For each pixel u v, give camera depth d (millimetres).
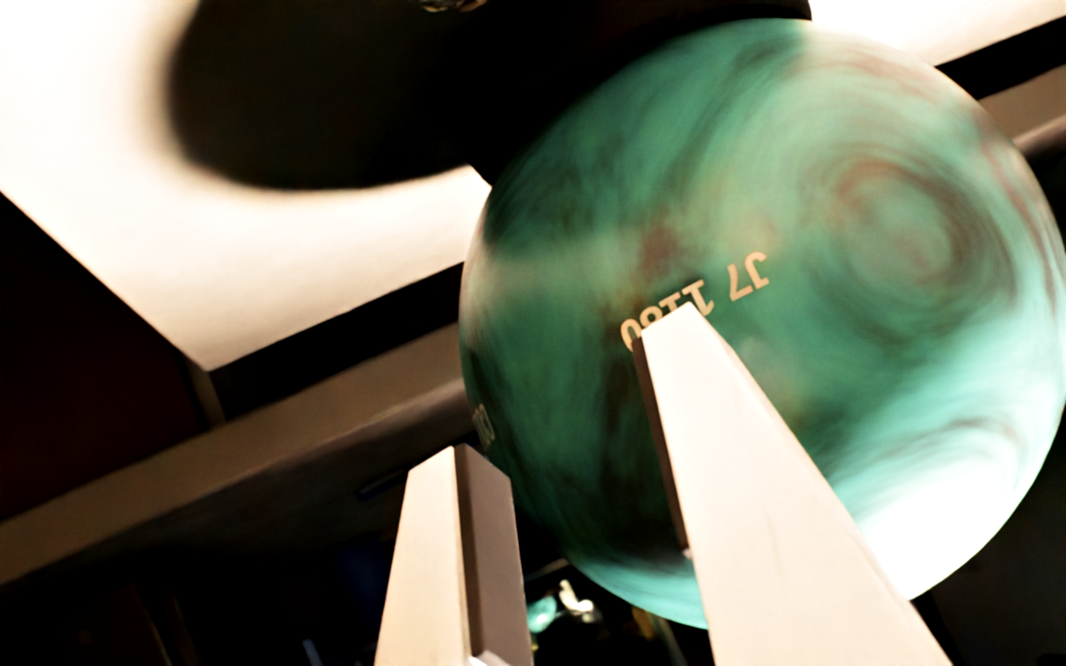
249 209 462
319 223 507
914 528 345
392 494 956
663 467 131
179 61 341
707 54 365
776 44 363
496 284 377
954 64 906
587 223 350
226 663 782
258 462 668
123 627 715
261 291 553
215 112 380
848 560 107
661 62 372
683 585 368
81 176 377
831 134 335
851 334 322
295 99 396
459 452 154
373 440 722
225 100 375
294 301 586
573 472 361
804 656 104
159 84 348
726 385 131
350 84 403
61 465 689
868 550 116
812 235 324
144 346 705
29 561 654
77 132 351
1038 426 357
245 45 350
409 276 628
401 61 404
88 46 312
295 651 1046
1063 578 1147
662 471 130
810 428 326
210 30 334
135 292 487
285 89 386
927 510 342
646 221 338
